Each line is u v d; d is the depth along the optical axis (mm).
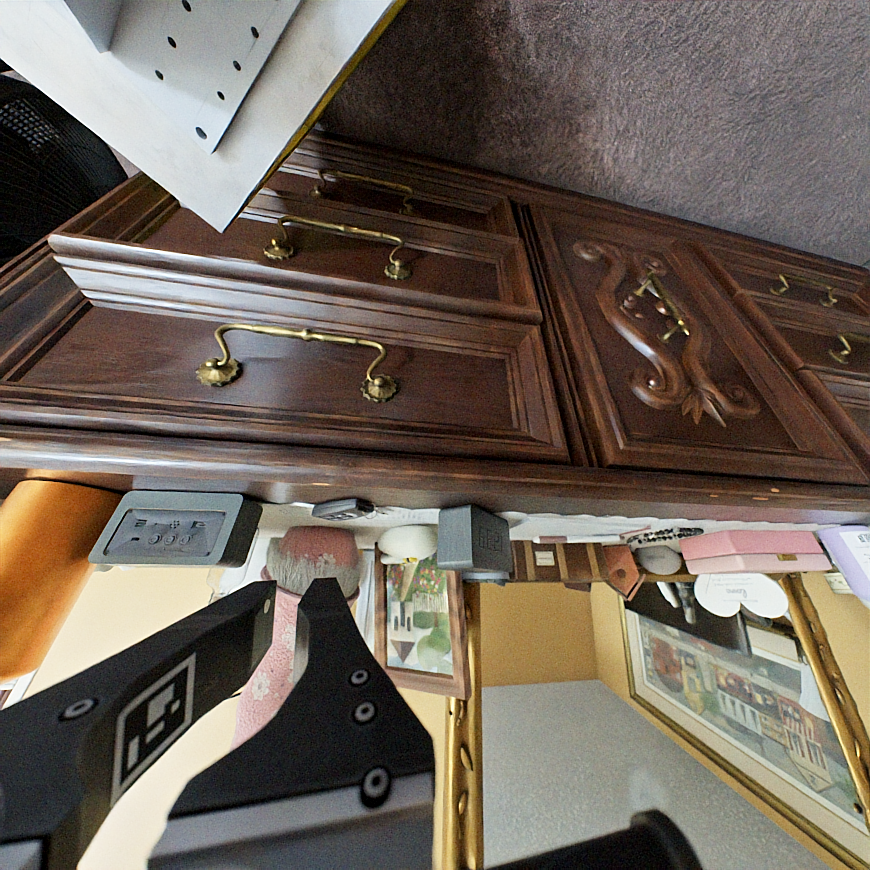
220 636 86
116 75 237
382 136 607
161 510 244
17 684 448
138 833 400
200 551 232
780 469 356
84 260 313
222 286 338
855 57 506
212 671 84
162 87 237
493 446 289
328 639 81
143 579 545
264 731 54
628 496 286
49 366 275
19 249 496
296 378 320
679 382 420
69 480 229
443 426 311
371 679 67
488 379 373
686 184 679
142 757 66
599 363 389
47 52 225
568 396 364
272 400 301
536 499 281
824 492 327
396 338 373
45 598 207
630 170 657
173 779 431
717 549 433
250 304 345
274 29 213
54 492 224
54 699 58
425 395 341
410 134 604
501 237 497
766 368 478
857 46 495
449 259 480
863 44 493
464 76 534
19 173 403
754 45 498
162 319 327
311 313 357
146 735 66
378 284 367
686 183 677
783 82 535
